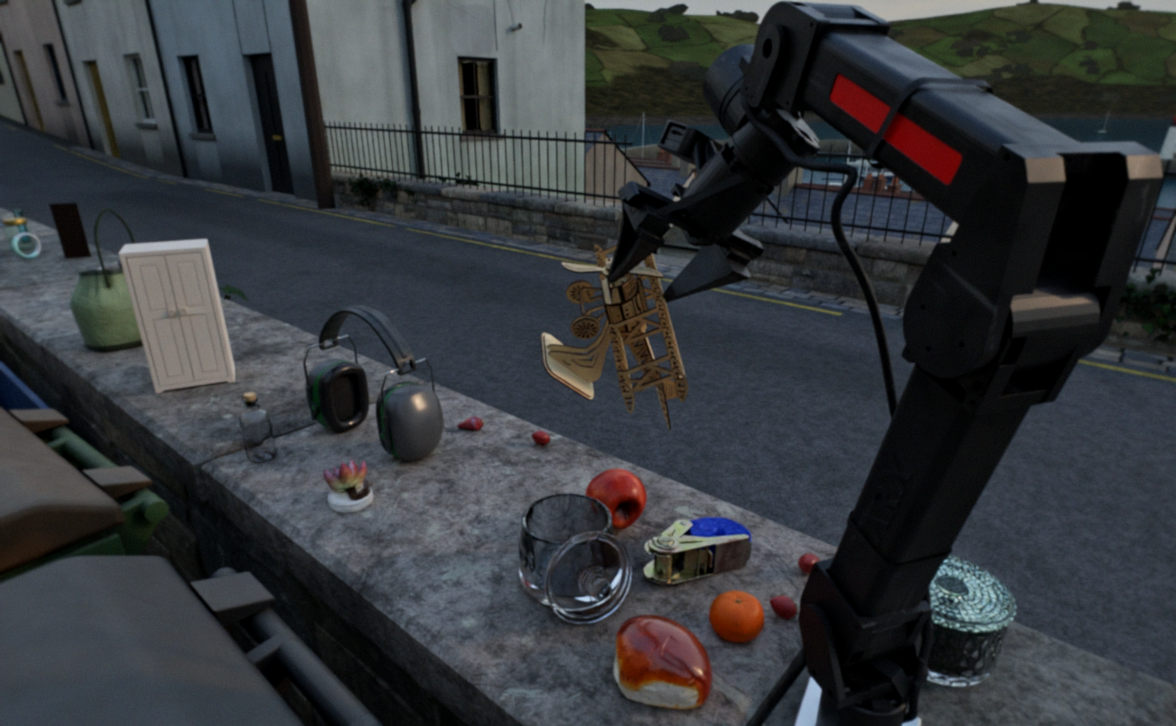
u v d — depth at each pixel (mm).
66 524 736
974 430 378
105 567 627
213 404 1164
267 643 621
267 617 650
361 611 744
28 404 1437
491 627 678
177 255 1143
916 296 371
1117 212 325
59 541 734
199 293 1178
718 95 569
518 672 625
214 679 520
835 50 433
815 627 504
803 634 521
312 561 799
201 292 1178
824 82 446
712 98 580
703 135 607
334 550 791
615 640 661
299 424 1105
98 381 1259
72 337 1476
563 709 587
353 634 823
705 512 866
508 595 721
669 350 608
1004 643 660
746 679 617
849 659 488
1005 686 610
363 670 840
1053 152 311
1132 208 327
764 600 717
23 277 1965
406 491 908
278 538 854
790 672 654
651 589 732
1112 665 636
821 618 497
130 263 1118
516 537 814
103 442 1397
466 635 668
